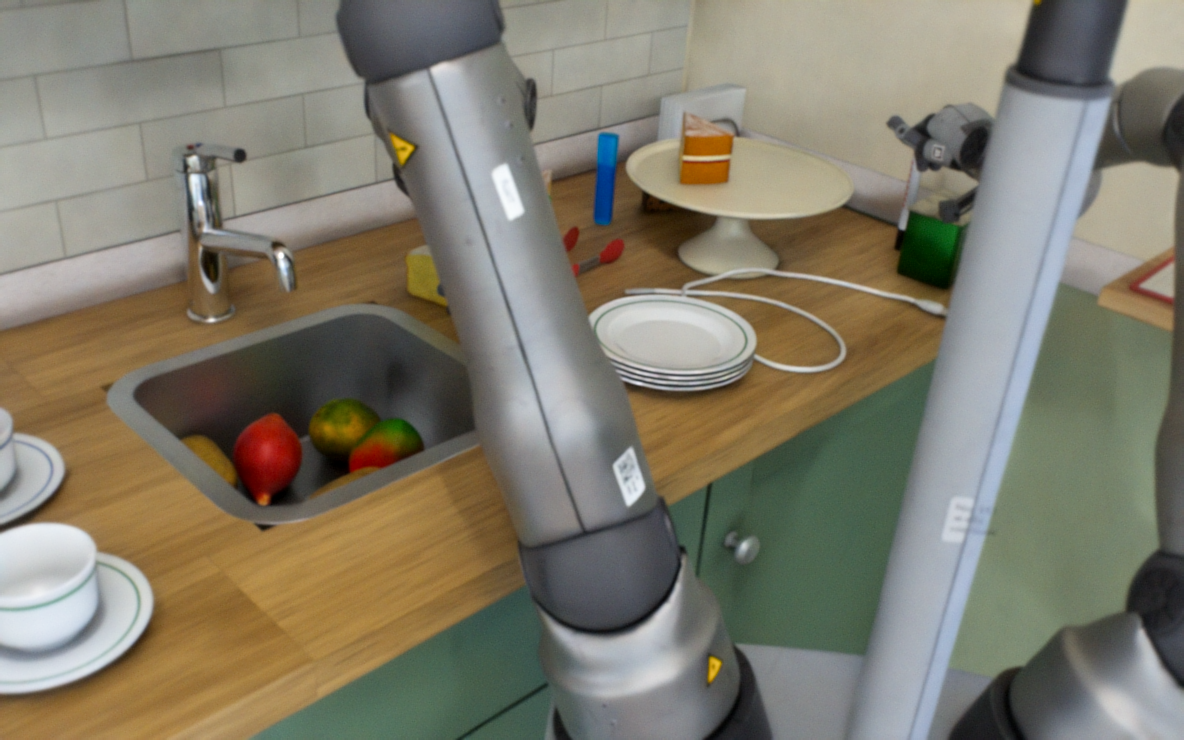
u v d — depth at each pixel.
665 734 0.815
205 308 1.253
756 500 1.289
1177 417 0.814
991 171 0.605
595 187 1.550
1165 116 0.920
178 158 1.173
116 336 1.226
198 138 1.294
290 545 0.939
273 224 1.398
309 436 1.329
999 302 0.623
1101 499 1.547
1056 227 0.601
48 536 0.840
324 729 0.919
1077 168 0.586
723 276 1.430
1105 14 0.551
